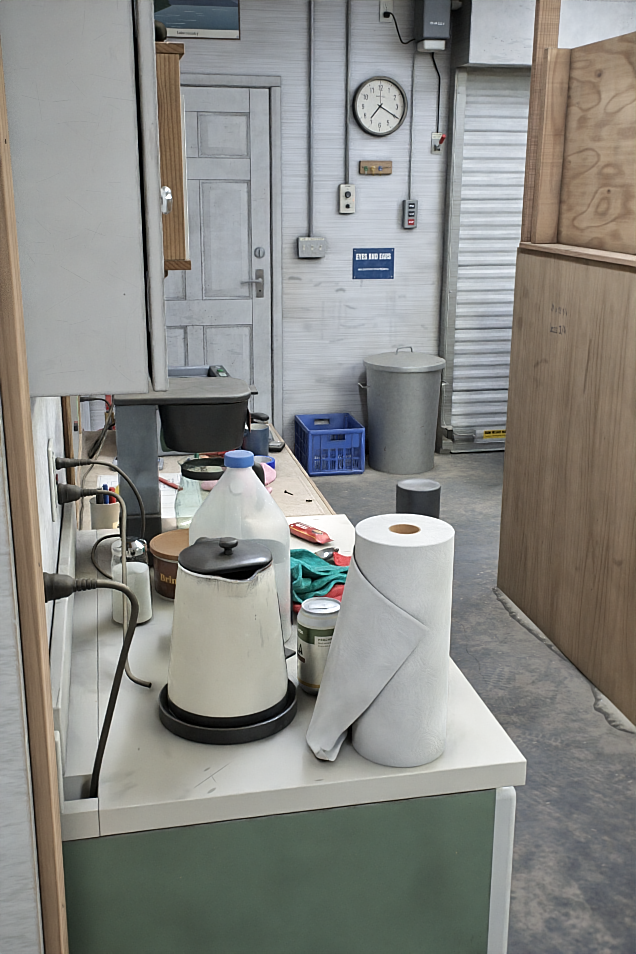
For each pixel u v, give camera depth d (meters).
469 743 1.282
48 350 1.026
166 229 1.939
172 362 5.714
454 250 5.781
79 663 1.485
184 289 5.617
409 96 5.579
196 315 5.666
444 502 5.195
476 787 1.242
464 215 5.785
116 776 1.208
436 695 1.219
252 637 1.265
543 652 3.564
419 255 5.831
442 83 5.596
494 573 4.269
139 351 1.045
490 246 5.859
